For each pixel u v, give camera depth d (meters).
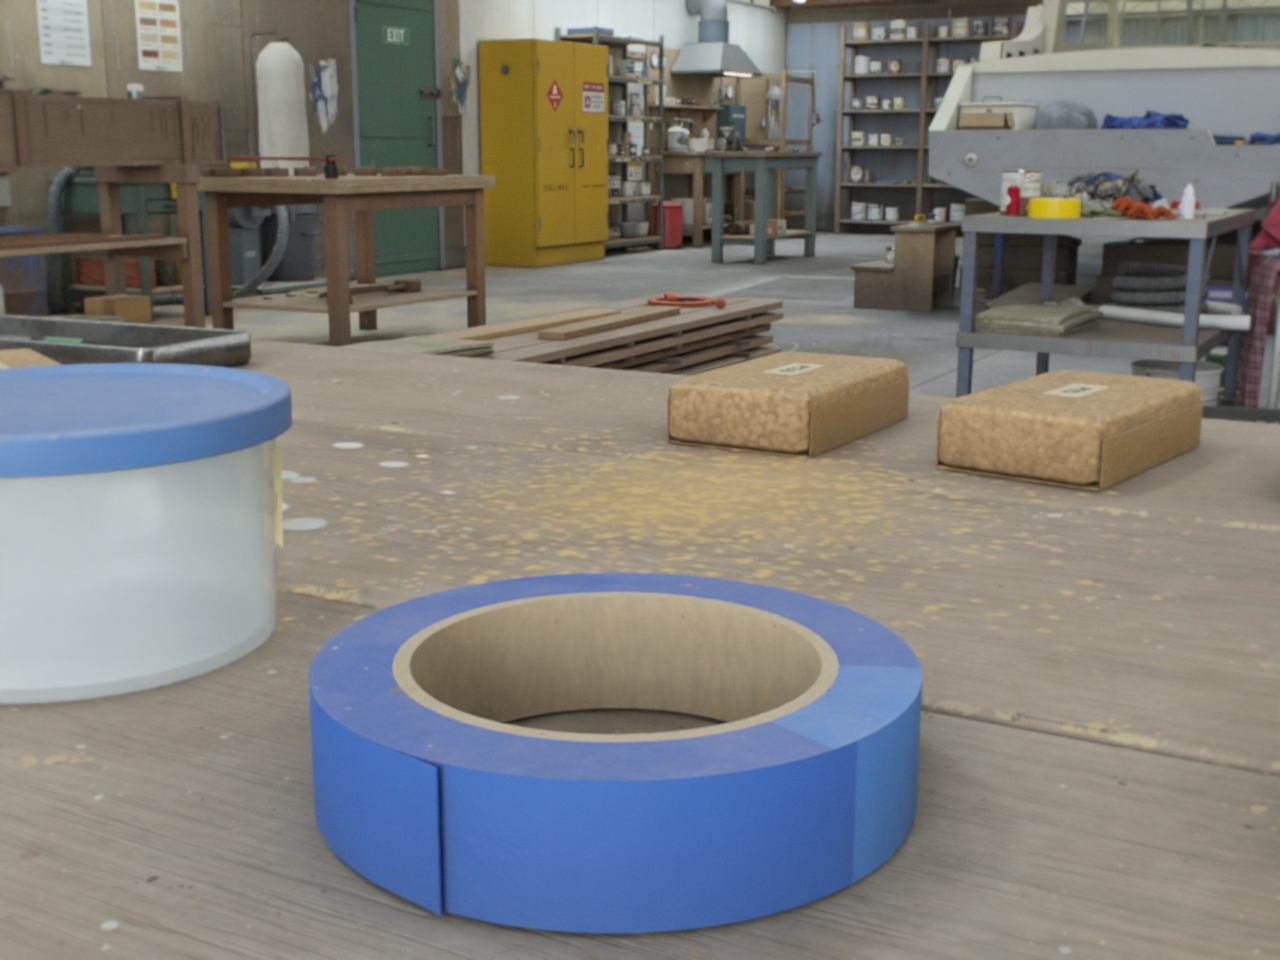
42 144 5.447
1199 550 0.449
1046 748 0.302
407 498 0.514
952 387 5.978
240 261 9.138
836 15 16.445
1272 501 0.509
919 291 8.741
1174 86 8.150
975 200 9.932
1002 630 0.374
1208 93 8.074
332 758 0.250
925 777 0.288
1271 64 7.889
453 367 0.814
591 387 0.748
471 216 7.348
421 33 11.059
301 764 0.294
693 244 14.159
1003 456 0.538
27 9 8.066
